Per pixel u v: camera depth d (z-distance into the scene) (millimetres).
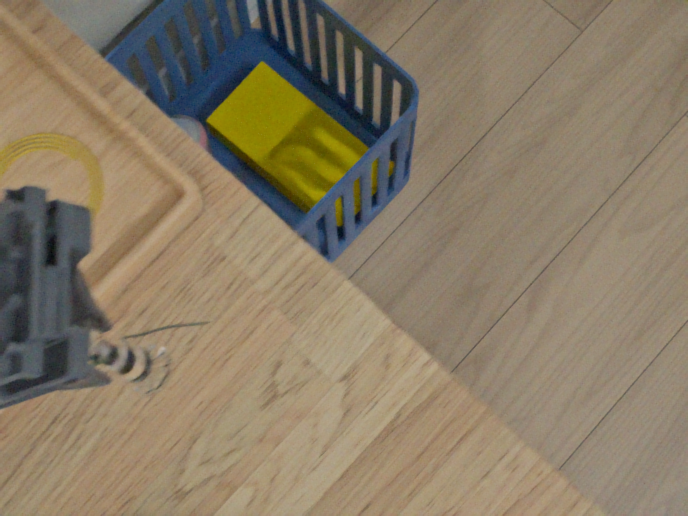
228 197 769
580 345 1490
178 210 736
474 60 1593
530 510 715
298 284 753
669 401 1470
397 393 735
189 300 752
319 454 725
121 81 791
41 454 728
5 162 767
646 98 1575
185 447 728
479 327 1498
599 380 1478
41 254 472
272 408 733
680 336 1492
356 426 730
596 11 1609
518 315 1501
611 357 1486
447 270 1517
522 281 1512
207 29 1457
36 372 464
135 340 745
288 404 734
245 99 1523
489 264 1519
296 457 725
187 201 737
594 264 1517
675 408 1468
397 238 1529
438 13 1611
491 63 1591
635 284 1510
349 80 1459
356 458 725
